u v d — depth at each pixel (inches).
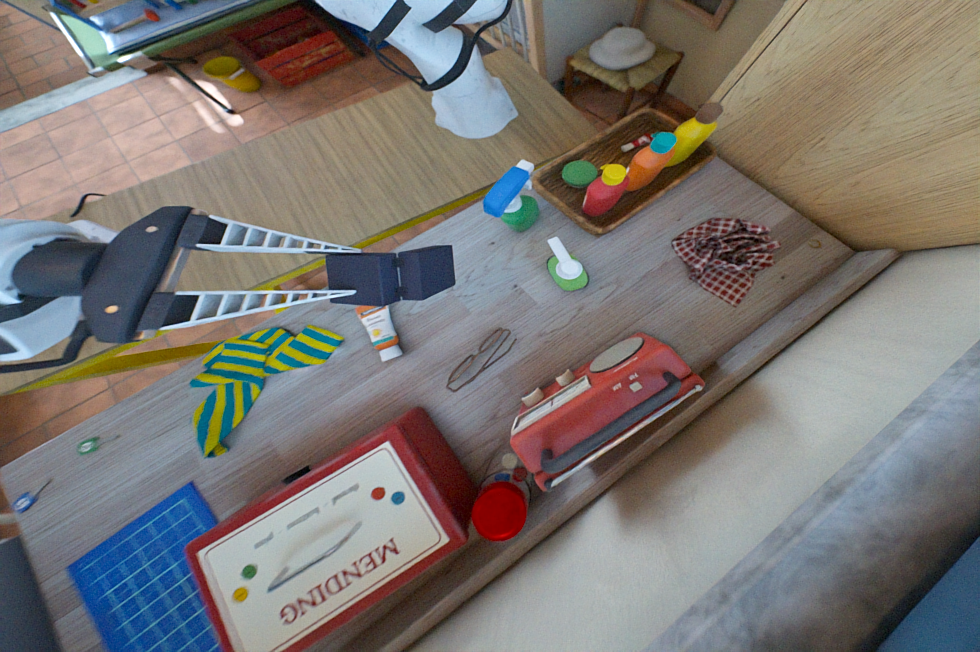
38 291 8.06
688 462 13.93
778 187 22.61
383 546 13.80
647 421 13.33
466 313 20.31
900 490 8.58
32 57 70.67
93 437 18.19
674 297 20.46
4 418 45.95
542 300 20.52
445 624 13.60
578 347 19.51
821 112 16.43
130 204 25.95
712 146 22.16
